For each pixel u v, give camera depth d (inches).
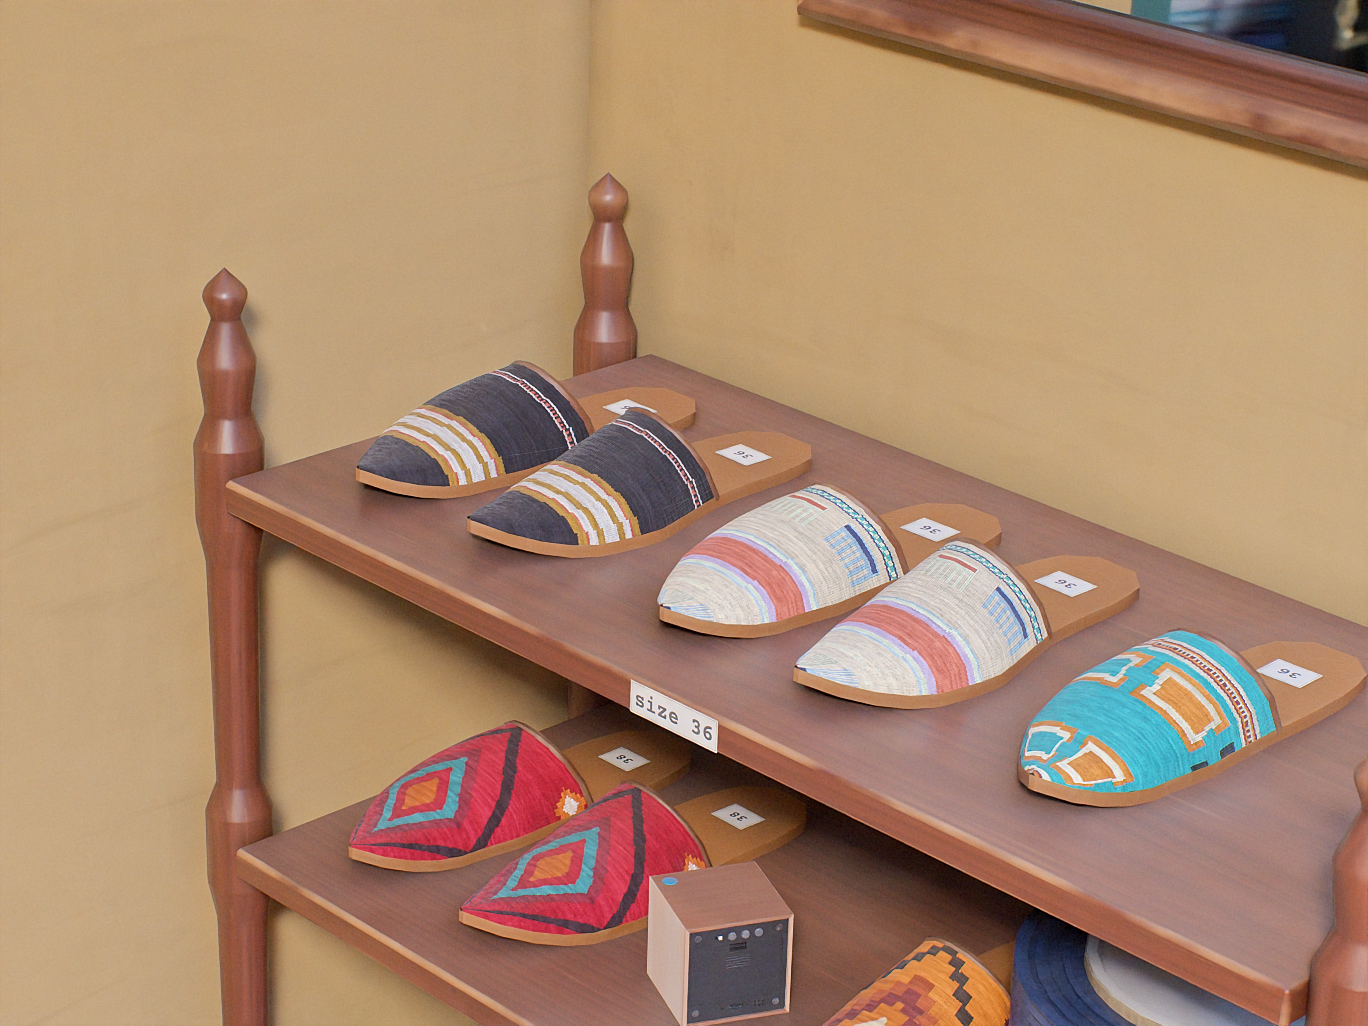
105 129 68.62
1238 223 65.02
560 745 79.09
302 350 74.30
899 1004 65.27
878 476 71.62
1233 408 66.30
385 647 78.99
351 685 78.57
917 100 70.51
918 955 66.48
